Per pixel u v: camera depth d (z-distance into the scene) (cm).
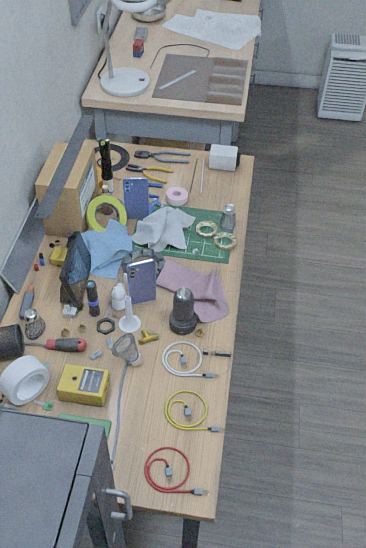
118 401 137.4
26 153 163.5
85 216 172.3
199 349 148.0
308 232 288.0
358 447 213.0
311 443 213.9
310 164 324.1
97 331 151.6
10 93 147.7
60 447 75.0
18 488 71.4
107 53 201.7
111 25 238.6
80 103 209.0
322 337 245.7
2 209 151.7
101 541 92.7
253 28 237.0
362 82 332.6
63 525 68.7
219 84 209.6
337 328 248.9
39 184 160.2
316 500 200.1
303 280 267.0
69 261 151.0
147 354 146.9
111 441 131.3
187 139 214.2
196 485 124.7
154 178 191.9
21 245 163.8
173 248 171.5
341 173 319.0
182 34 235.7
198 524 134.3
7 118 147.7
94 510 82.1
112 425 133.9
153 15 238.1
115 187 190.2
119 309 155.3
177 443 131.1
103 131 216.6
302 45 358.0
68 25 185.5
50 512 69.5
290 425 218.7
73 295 151.2
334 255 277.6
